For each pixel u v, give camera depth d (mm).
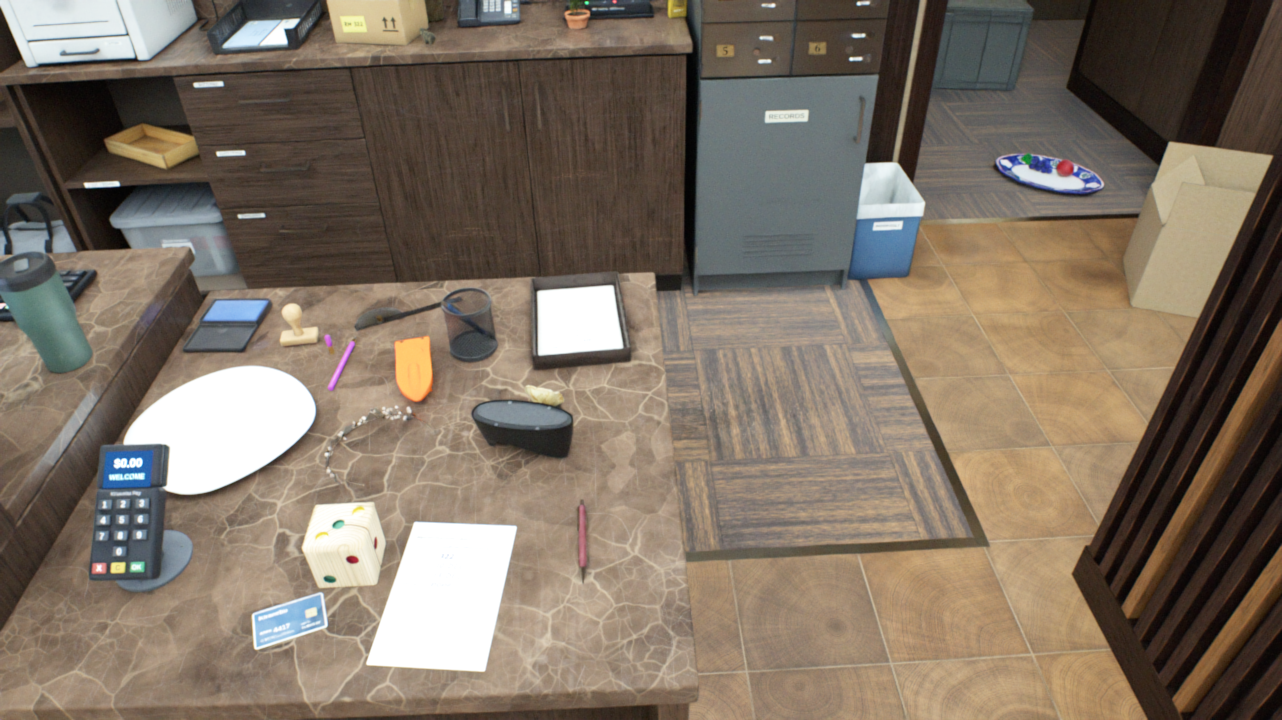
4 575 1037
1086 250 3174
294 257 2782
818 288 3006
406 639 1005
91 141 2753
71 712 945
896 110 3024
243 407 1328
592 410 1323
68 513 1170
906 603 1965
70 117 2644
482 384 1378
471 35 2493
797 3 2369
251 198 2643
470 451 1256
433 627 1017
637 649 990
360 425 1306
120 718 955
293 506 1177
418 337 1483
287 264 2797
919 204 2862
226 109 2462
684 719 1075
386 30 2416
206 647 1000
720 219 2781
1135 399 2505
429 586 1065
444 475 1219
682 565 1084
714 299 2965
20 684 962
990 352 2698
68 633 1017
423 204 2682
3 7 2283
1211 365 1497
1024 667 1825
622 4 2564
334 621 1027
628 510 1160
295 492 1198
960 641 1881
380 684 960
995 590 1986
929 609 1950
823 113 2567
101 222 2797
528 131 2546
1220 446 1481
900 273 3034
